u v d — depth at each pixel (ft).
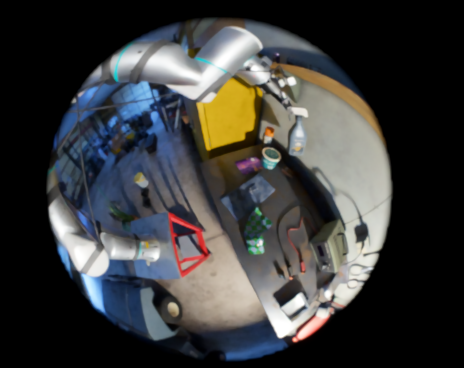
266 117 2.009
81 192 6.717
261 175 1.973
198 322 1.728
